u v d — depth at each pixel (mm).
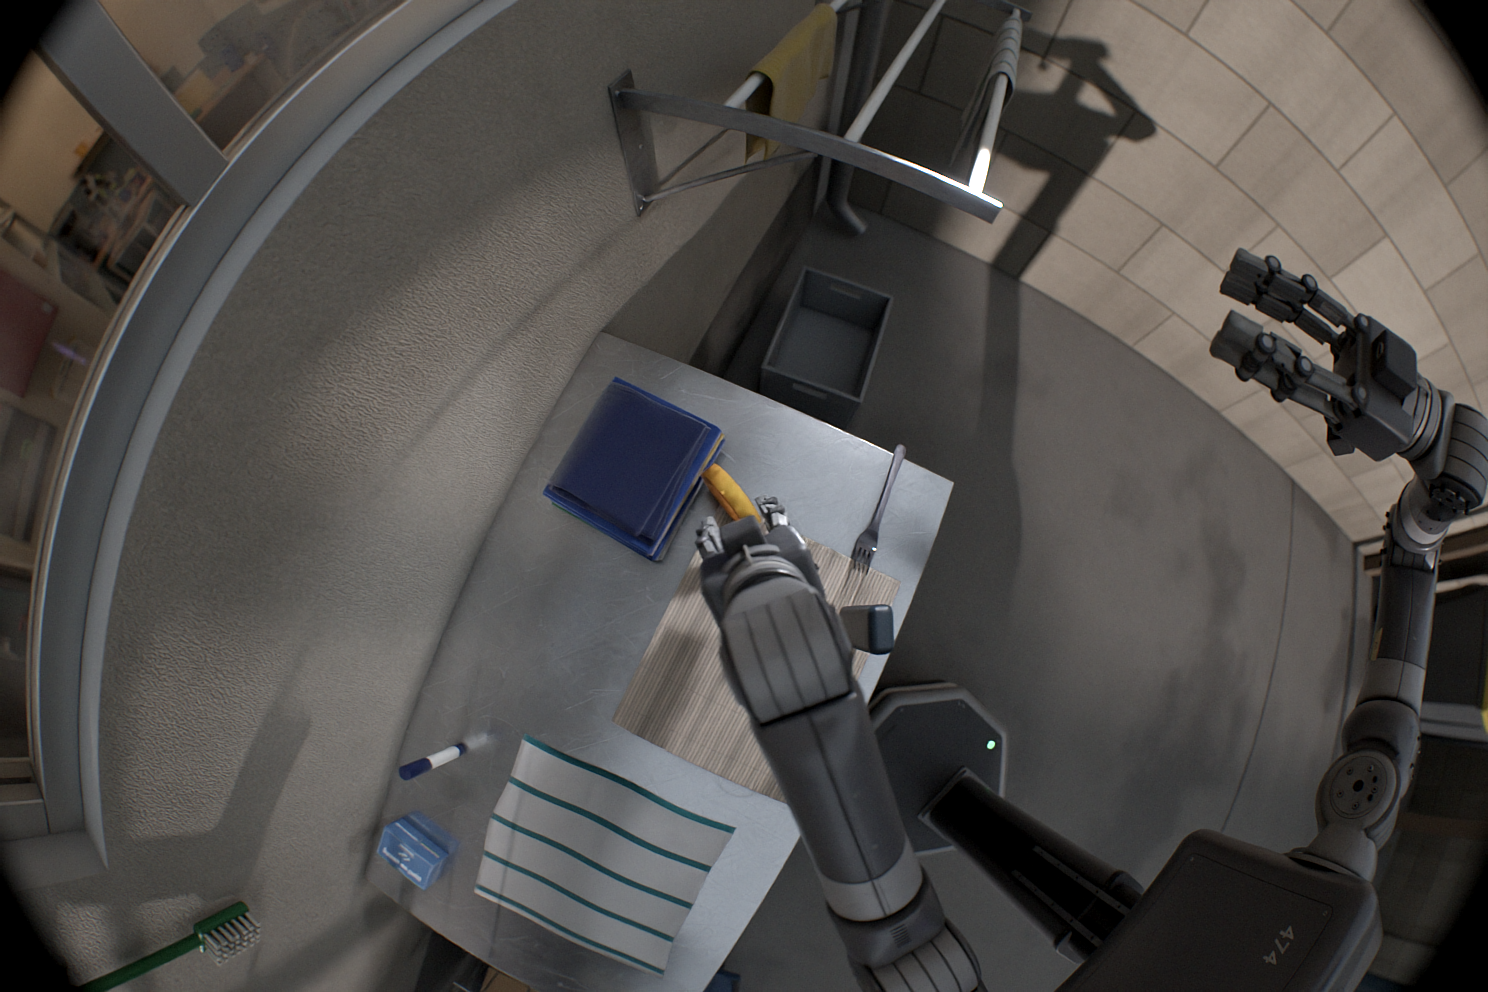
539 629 614
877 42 941
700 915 521
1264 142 634
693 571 630
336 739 418
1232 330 212
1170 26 562
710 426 622
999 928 1174
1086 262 1481
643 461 604
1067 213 1344
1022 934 1159
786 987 1139
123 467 157
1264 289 214
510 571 631
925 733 1132
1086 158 1109
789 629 263
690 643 609
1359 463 1145
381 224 281
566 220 505
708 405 687
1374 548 1358
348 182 232
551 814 553
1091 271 1503
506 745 575
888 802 269
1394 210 394
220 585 239
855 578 629
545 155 411
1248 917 161
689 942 508
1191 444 1604
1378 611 232
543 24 294
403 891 502
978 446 1584
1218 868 232
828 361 1640
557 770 569
